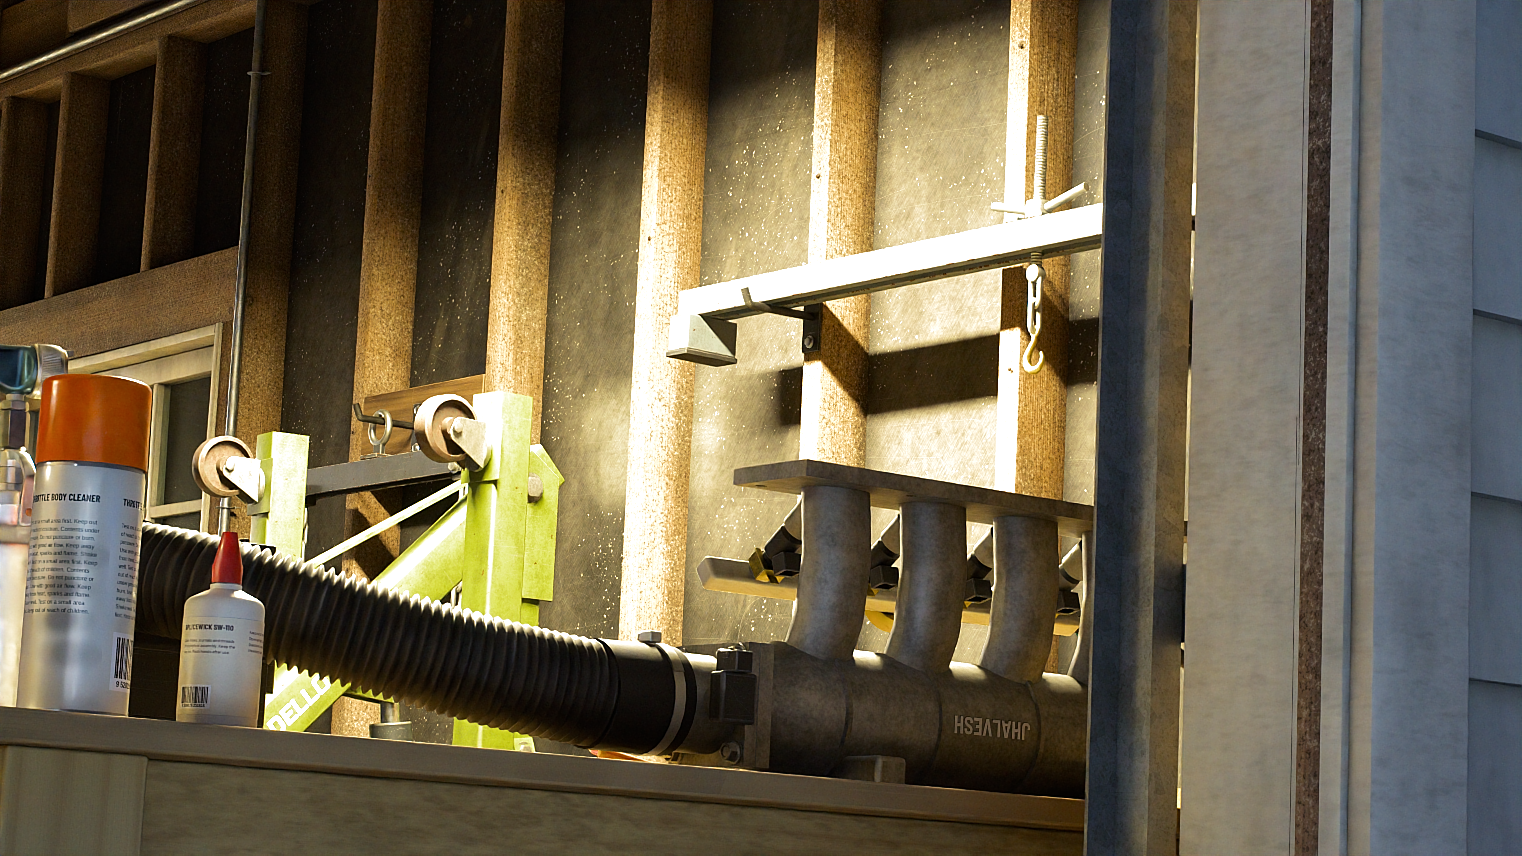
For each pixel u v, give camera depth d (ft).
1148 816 6.632
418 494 17.993
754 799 6.917
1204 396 6.664
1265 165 6.616
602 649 7.358
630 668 7.351
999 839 7.643
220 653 6.310
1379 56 6.440
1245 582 6.505
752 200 15.941
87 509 6.170
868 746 7.718
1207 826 6.497
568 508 16.839
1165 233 6.827
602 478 16.631
